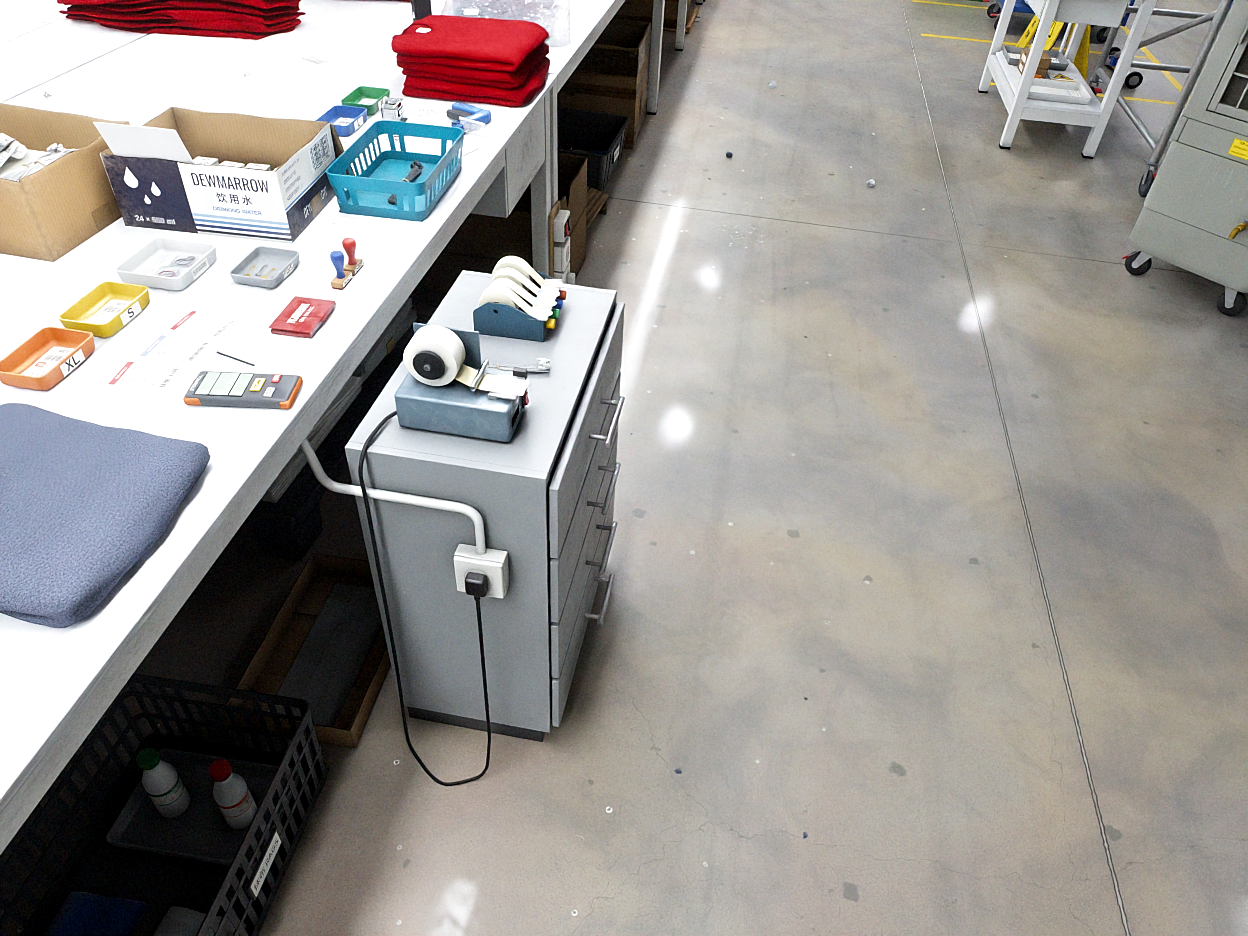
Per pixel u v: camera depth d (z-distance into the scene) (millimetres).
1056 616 2237
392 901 1630
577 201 3208
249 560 2238
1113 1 4239
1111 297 3516
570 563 1633
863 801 1828
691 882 1684
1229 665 2147
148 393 1285
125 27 2567
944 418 2847
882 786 1856
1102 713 2023
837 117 4921
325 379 1343
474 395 1405
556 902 1643
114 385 1295
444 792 1796
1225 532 2507
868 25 6420
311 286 1535
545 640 1638
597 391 1636
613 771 1850
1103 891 1712
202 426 1236
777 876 1701
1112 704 2043
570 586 1686
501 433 1410
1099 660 2138
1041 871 1736
